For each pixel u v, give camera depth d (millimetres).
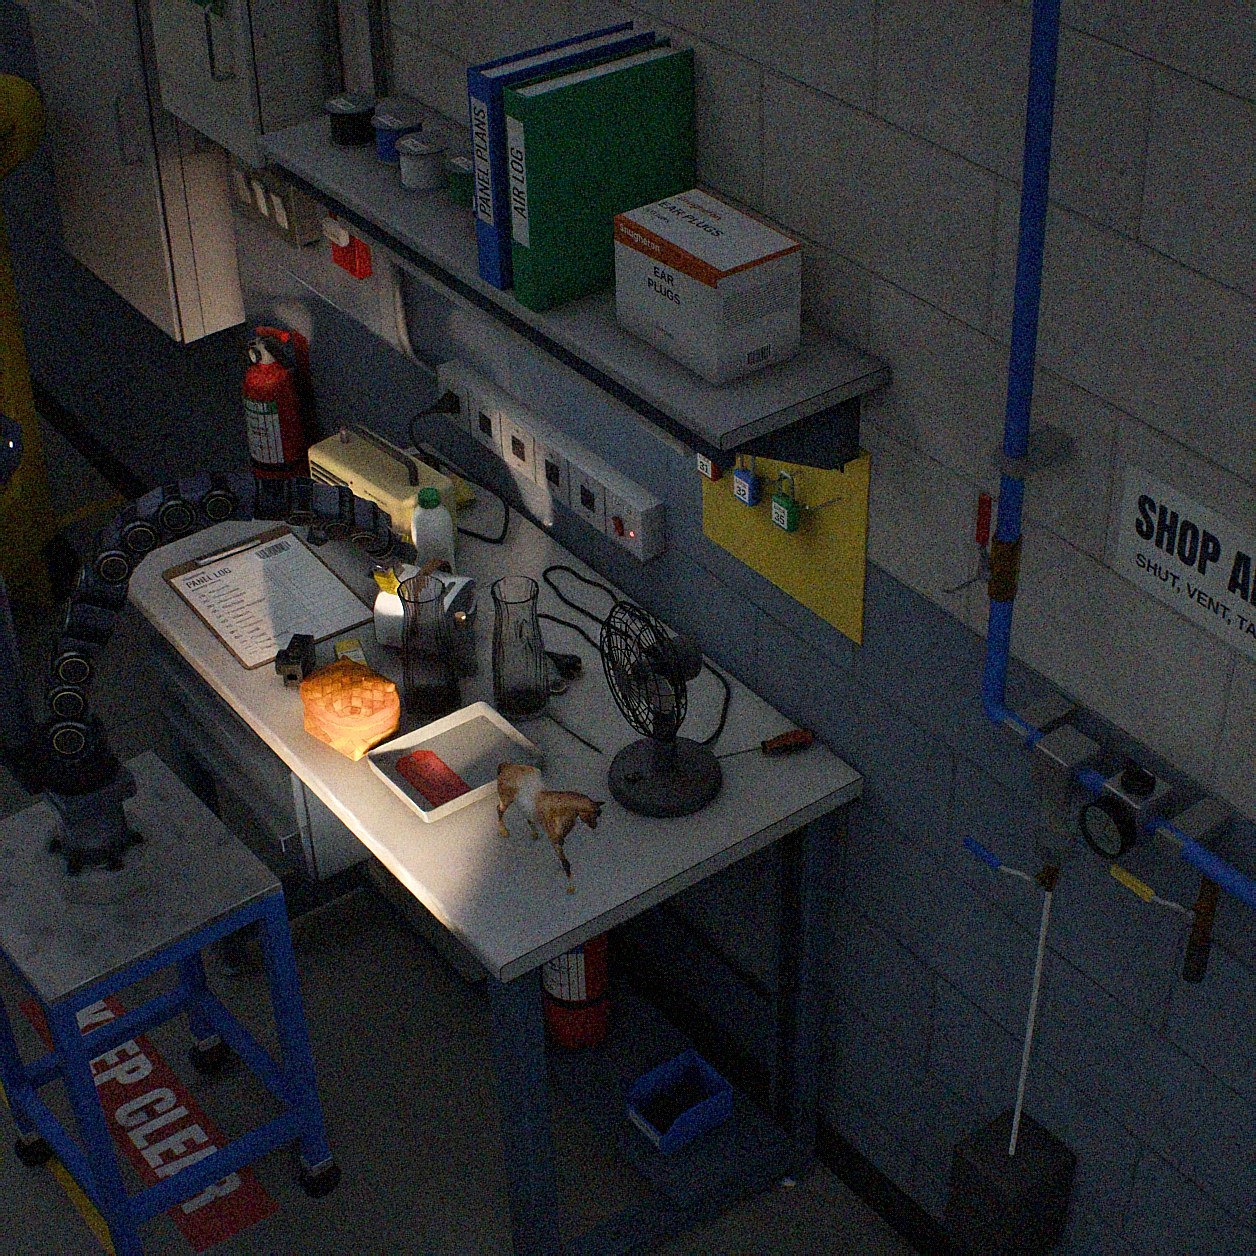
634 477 3269
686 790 2983
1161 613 2429
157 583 3450
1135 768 2442
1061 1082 2941
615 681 2914
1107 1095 2862
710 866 2920
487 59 3155
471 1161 3623
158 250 4096
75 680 2935
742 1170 3411
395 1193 3570
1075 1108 2936
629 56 2731
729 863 2943
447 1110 3715
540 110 2629
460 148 3205
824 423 2709
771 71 2628
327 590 3415
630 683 2878
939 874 2999
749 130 2711
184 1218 3528
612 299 2809
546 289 2773
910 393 2653
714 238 2611
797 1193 3550
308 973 3985
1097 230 2280
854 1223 3496
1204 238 2158
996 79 2315
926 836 2991
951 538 2696
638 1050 3623
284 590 3418
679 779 2997
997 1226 2963
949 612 2757
